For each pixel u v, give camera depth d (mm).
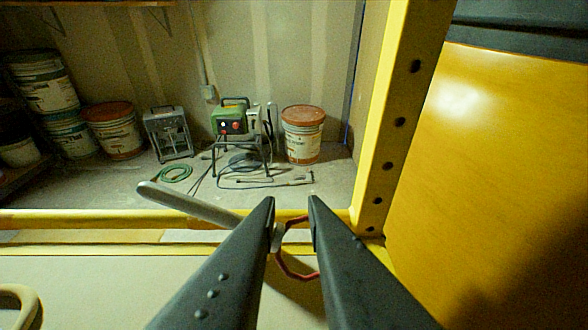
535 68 238
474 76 295
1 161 1561
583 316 245
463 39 319
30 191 1528
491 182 279
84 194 1508
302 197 1499
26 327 221
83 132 1768
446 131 323
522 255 271
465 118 301
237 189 1559
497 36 277
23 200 1459
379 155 246
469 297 345
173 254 293
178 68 1732
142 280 267
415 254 421
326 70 1749
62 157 1727
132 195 1504
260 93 1841
